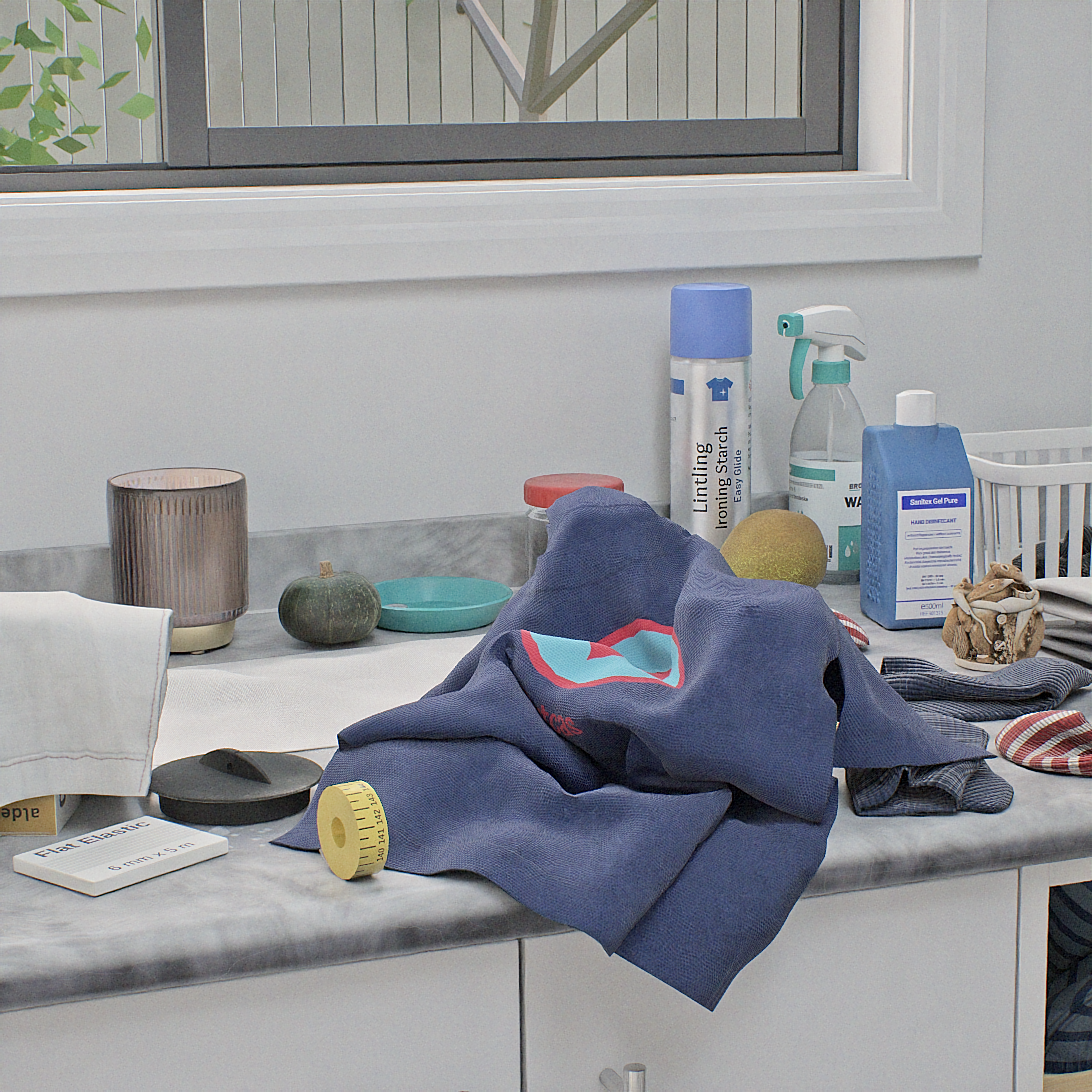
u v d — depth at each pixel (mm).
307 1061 1227
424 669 1646
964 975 1361
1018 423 2105
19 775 1301
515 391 1932
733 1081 1319
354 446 1892
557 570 1432
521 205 1894
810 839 1292
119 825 1303
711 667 1305
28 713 1297
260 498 1872
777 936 1313
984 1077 1378
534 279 1922
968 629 1657
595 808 1271
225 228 1813
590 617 1429
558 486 1843
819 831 1299
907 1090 1361
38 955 1149
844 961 1331
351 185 1907
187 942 1172
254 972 1189
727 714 1293
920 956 1349
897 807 1339
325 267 1841
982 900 1357
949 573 1773
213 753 1373
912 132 2010
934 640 1749
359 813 1220
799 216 1978
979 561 1895
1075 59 2064
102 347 1809
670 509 1930
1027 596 1652
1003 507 1845
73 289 1776
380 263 1856
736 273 1984
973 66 2010
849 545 1930
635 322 1960
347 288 1869
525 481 1873
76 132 4179
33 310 1786
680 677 1350
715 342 1872
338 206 1843
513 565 1933
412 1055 1247
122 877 1226
